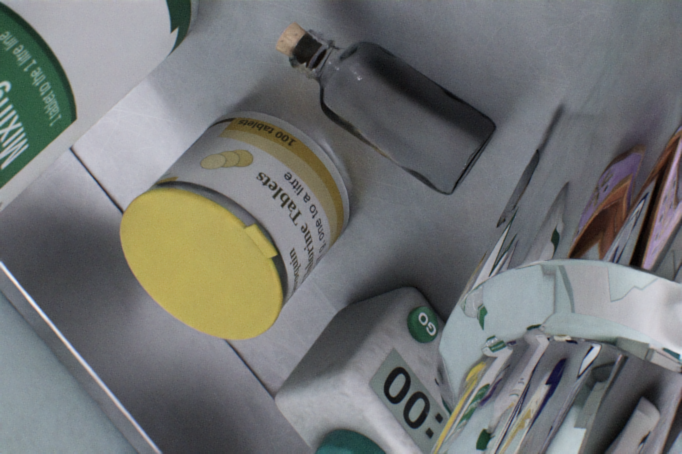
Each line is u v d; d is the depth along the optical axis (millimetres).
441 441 451
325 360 757
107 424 829
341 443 738
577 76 569
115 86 689
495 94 688
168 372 845
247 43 741
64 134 663
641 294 445
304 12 713
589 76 552
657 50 531
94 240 839
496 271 476
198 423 847
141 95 797
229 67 756
